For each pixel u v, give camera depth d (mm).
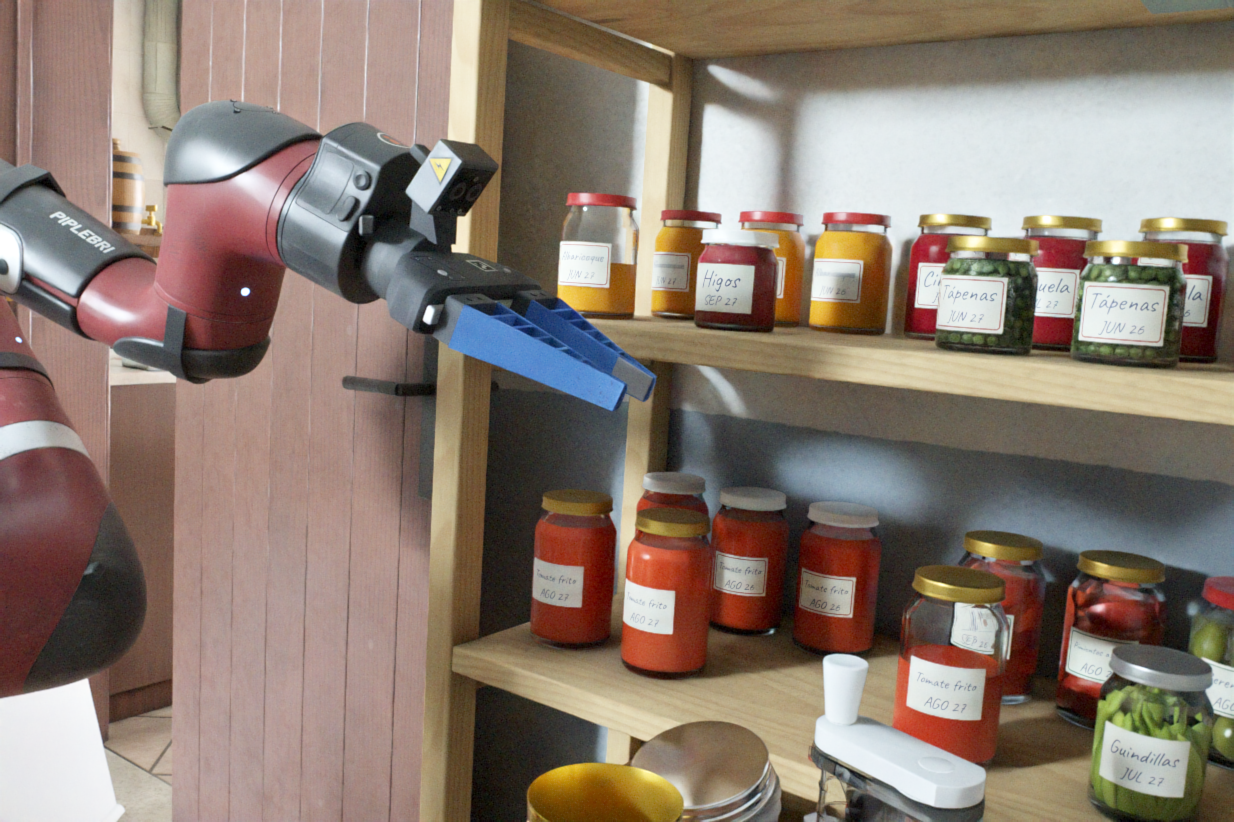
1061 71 1031
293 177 685
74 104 2423
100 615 807
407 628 1328
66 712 1886
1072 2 918
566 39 1088
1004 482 1086
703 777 647
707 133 1265
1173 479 994
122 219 2663
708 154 1266
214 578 1733
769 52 1192
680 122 1256
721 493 1149
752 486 1257
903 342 927
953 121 1095
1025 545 977
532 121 1419
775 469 1238
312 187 680
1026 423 1070
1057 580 1061
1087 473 1039
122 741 2685
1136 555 963
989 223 993
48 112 2380
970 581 840
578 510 1044
